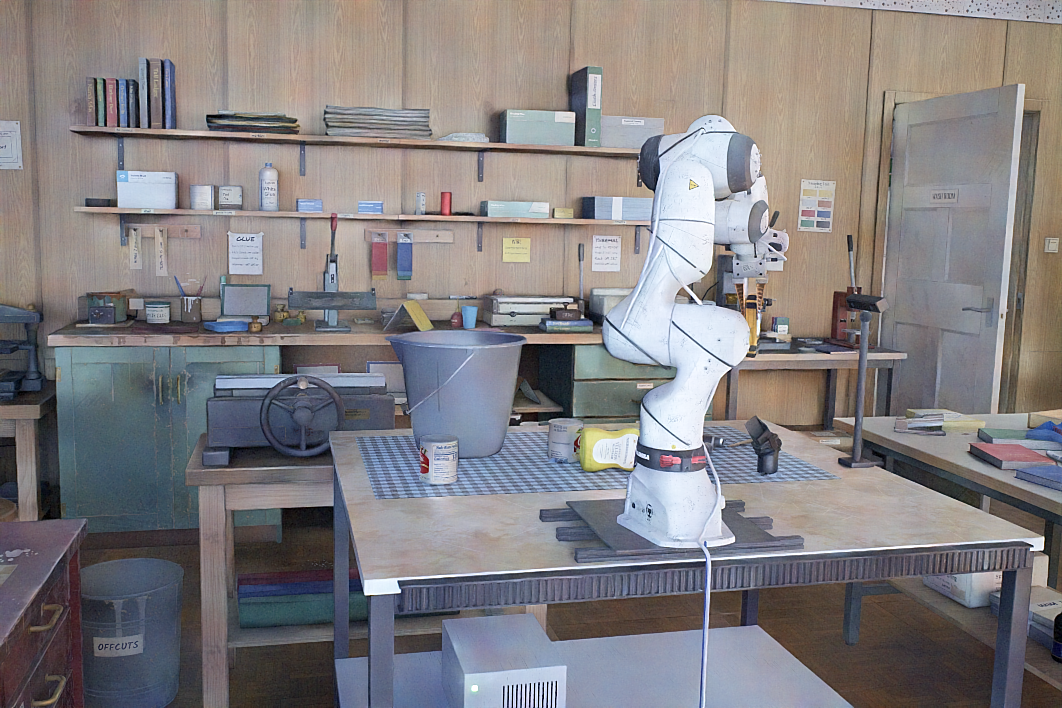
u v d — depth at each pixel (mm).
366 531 1766
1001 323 4624
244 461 2699
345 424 2743
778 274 5320
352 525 1799
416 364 2268
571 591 1582
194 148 4579
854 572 1703
